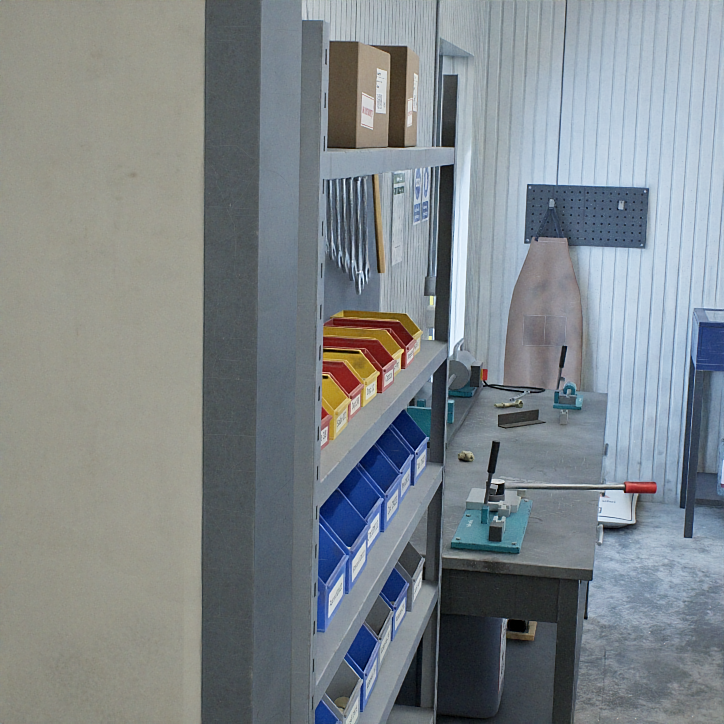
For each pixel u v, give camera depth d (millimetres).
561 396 4750
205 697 1349
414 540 3144
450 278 2803
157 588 1343
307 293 1583
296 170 1388
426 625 2769
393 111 2385
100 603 1358
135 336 1303
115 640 1362
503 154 6681
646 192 6553
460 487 3631
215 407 1295
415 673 3806
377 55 2153
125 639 1360
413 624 2687
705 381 6674
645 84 6495
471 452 3933
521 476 3767
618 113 6541
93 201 1289
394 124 2388
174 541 1331
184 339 1294
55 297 1313
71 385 1325
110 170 1280
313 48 1534
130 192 1280
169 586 1340
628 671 4645
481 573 3062
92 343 1313
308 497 1625
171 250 1282
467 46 6003
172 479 1321
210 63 1240
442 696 3761
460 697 3751
